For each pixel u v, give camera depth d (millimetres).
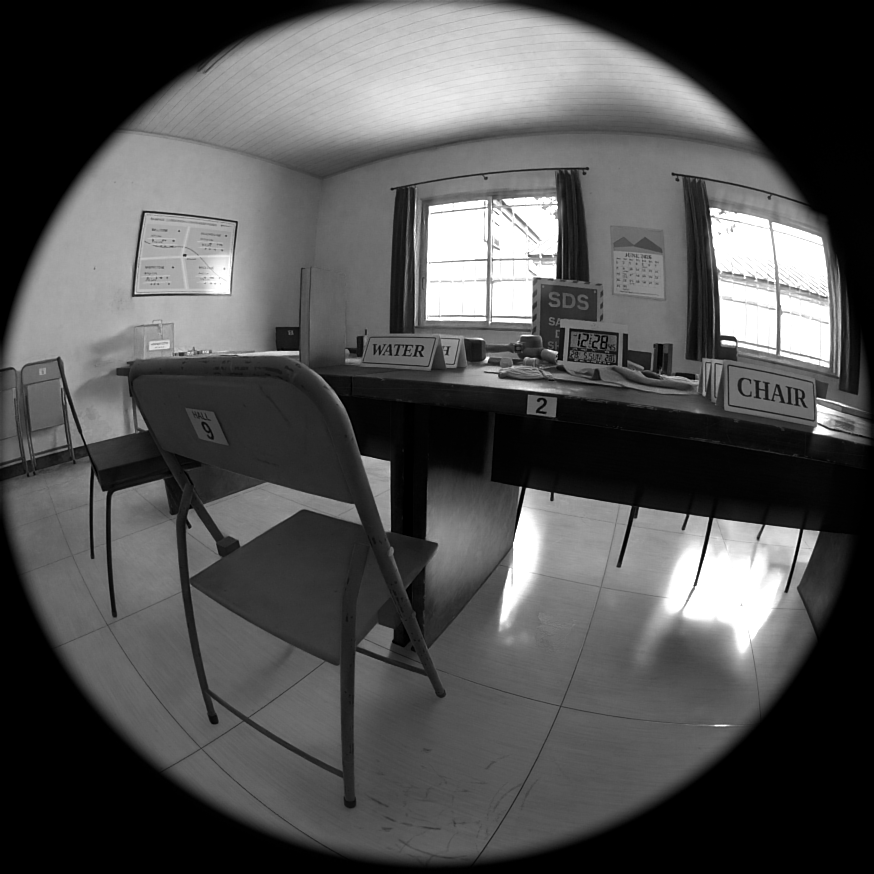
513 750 629
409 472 901
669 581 1240
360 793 503
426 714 749
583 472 1031
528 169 2920
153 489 1910
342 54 1673
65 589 860
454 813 463
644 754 538
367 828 413
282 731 640
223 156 2862
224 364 365
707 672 741
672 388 692
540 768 567
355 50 1641
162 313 2847
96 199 1850
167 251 2709
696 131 2006
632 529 1700
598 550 1529
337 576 655
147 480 964
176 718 576
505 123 2779
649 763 507
